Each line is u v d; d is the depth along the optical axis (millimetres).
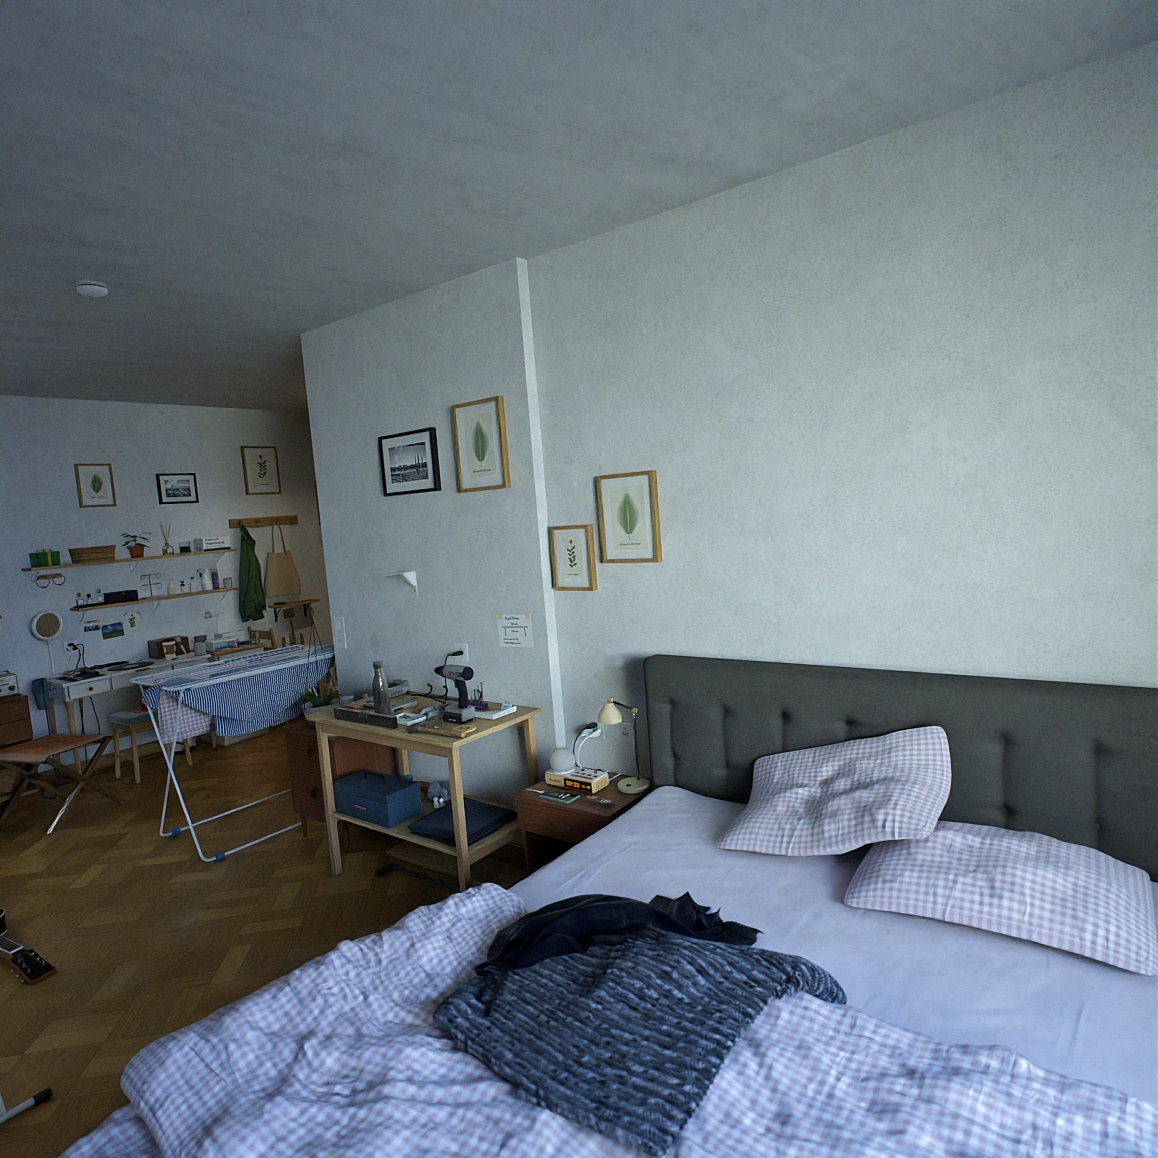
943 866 1867
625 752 3223
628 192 2615
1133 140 1973
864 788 2155
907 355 2365
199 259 2932
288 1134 1202
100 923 3334
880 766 2221
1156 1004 1493
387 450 3810
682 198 2704
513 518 3371
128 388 5295
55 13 1520
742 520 2770
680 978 1420
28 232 2559
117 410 5758
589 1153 1130
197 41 1640
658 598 3031
